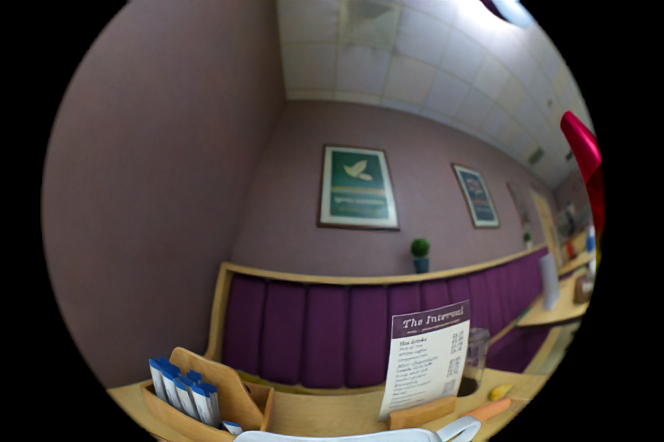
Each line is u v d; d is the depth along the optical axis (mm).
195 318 476
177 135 400
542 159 1214
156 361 58
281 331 587
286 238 953
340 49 1145
